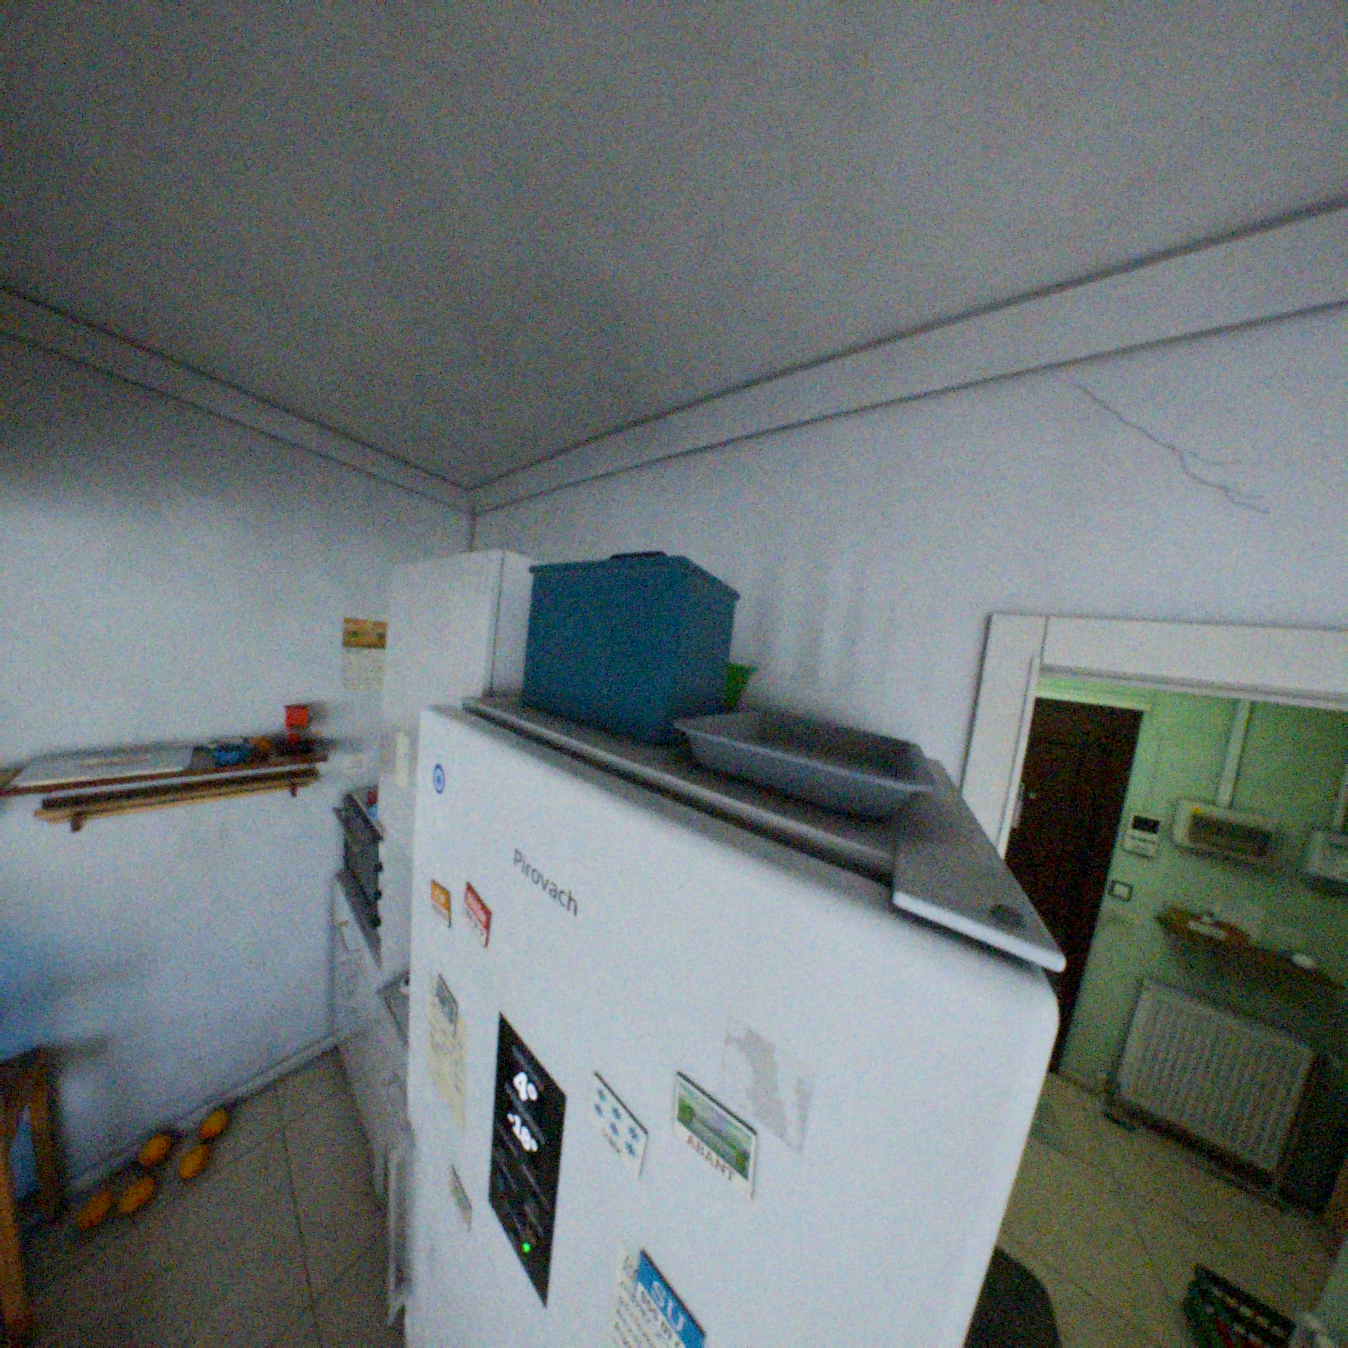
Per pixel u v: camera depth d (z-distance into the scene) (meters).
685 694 0.467
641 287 0.658
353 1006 1.360
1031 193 0.432
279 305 0.764
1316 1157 1.365
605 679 0.485
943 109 0.378
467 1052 0.435
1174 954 1.657
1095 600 0.558
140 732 1.061
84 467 0.911
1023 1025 0.139
